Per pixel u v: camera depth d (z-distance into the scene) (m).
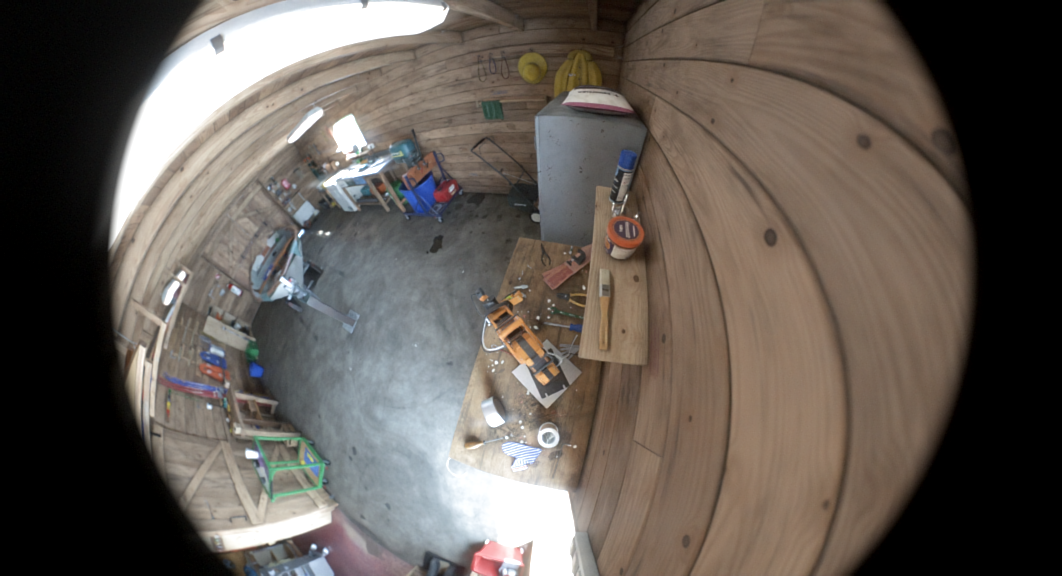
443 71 1.324
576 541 0.205
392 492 0.763
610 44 0.962
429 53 1.122
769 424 0.072
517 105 1.654
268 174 1.495
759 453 0.064
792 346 0.081
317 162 2.468
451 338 1.666
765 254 0.134
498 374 0.743
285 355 1.287
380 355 1.526
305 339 1.494
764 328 0.121
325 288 1.969
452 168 2.525
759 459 0.060
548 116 0.604
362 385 1.325
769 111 0.092
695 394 0.199
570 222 1.064
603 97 0.559
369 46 0.420
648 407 0.313
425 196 2.429
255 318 1.488
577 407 0.662
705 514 0.066
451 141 2.132
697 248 0.280
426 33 0.690
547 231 1.172
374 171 2.017
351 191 2.725
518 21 0.826
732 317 0.175
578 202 0.934
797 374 0.066
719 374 0.168
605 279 0.486
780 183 0.105
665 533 0.086
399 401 1.299
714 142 0.219
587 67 1.161
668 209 0.412
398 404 1.282
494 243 2.277
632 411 0.372
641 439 0.285
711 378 0.180
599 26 0.841
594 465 0.447
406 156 1.862
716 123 0.202
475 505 0.835
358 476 0.756
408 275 2.063
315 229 2.891
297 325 1.588
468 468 1.033
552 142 0.696
